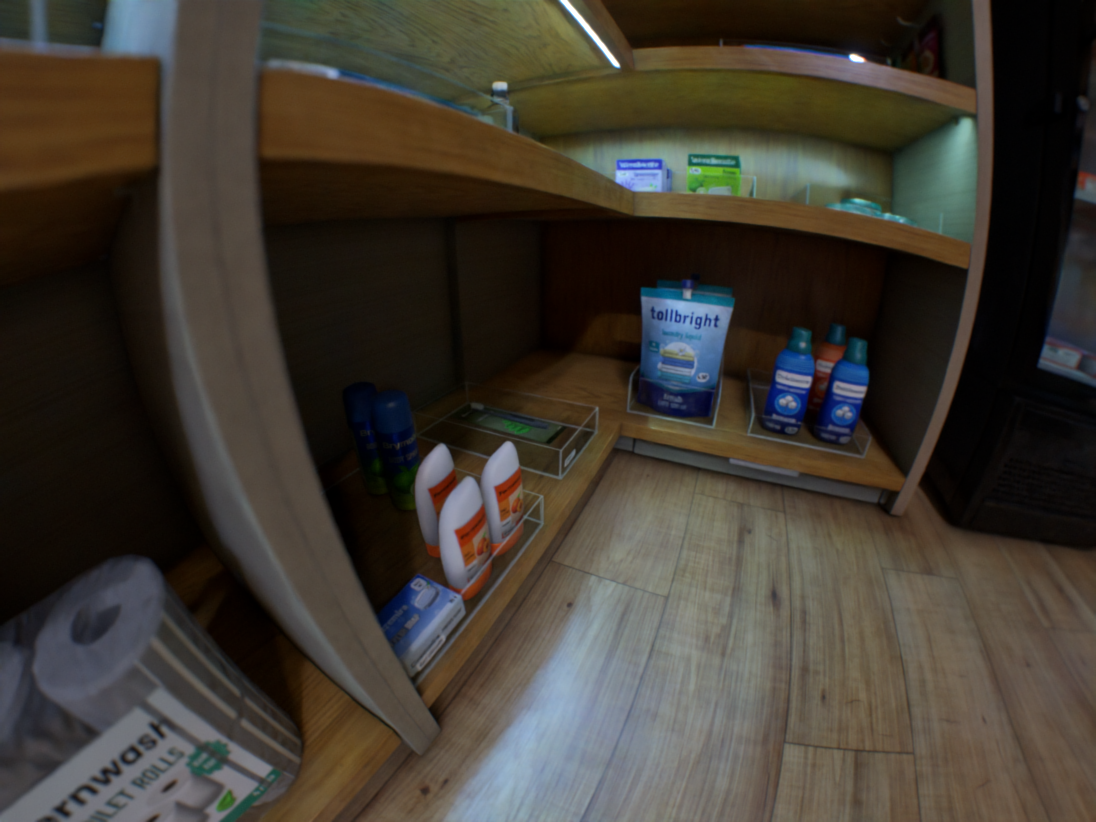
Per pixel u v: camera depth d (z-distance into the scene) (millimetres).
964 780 126
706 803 216
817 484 625
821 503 610
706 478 715
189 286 93
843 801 171
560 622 439
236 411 118
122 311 220
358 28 309
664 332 709
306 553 155
